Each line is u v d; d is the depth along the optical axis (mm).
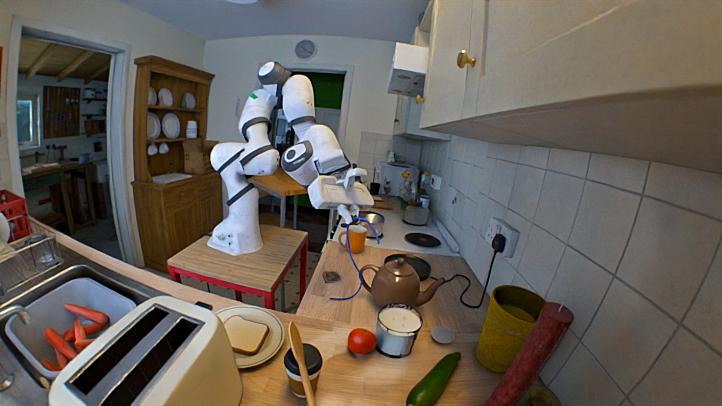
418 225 1403
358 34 2084
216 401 248
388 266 660
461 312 674
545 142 469
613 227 321
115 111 1389
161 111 1871
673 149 146
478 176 1010
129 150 1591
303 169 693
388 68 2238
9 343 215
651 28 68
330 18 1773
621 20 89
